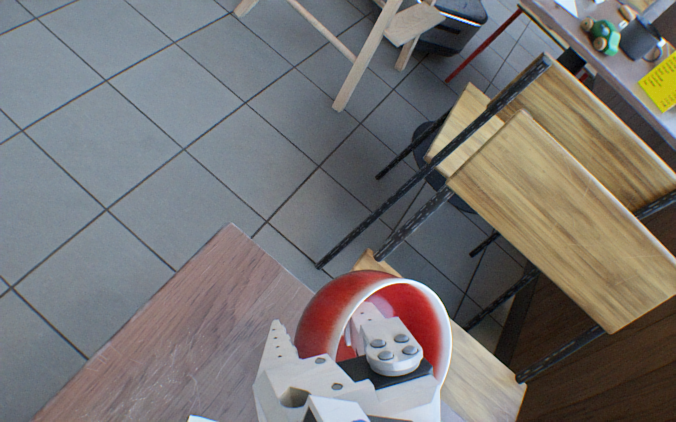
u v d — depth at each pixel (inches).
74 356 44.28
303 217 63.79
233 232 21.76
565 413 46.11
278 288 21.41
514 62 111.96
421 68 92.70
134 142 58.09
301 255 60.90
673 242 50.09
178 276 19.68
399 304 13.21
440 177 78.74
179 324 18.78
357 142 74.93
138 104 60.90
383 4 83.31
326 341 10.77
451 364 38.15
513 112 41.59
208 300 19.76
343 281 11.64
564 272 34.52
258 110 69.27
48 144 53.00
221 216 58.58
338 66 81.89
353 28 89.35
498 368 40.03
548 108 39.85
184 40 69.59
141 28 67.15
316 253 62.01
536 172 32.19
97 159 54.89
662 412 36.15
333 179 69.19
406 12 73.68
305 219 63.78
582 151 40.74
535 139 31.27
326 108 75.58
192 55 68.86
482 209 34.73
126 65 62.95
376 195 71.34
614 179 40.85
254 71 72.68
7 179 49.07
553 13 52.68
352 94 79.91
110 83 60.52
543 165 31.81
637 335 45.20
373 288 11.00
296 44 79.96
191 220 56.59
